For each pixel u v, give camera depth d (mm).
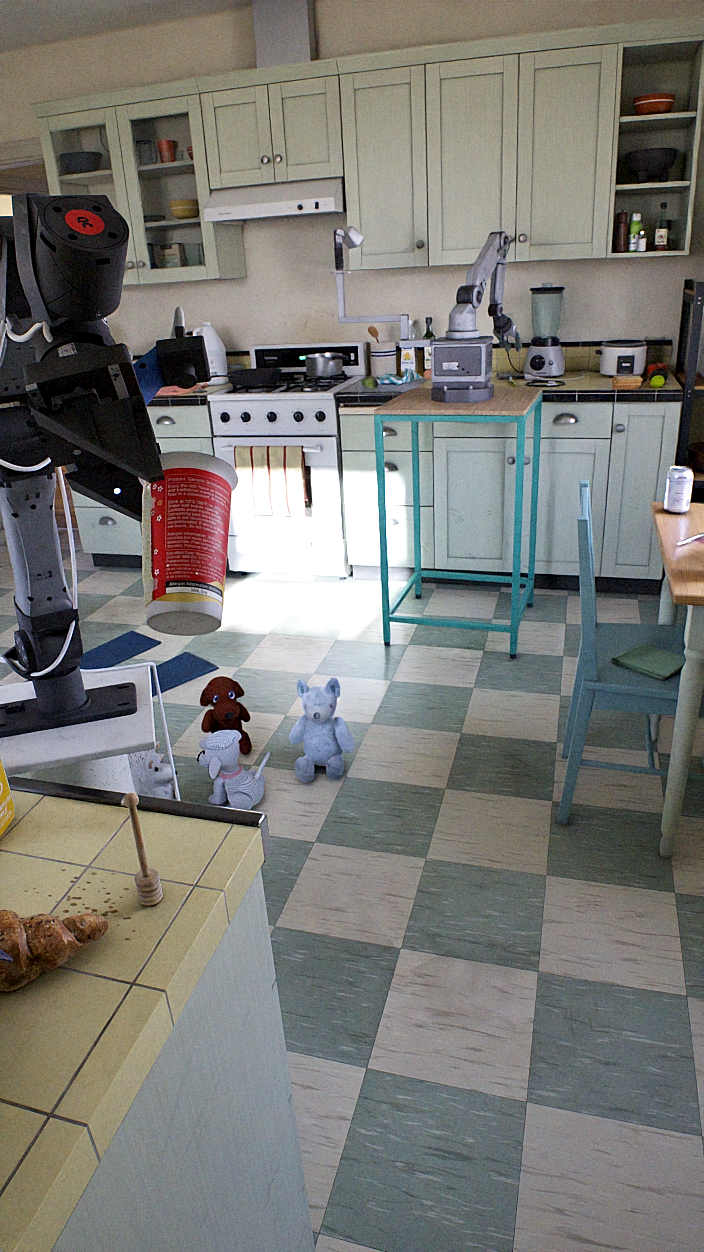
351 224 3357
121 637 3358
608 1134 1336
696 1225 1192
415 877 1951
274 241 3797
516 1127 1359
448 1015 1580
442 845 2054
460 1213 1235
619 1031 1521
